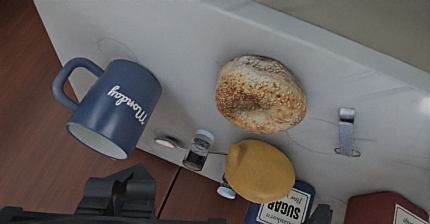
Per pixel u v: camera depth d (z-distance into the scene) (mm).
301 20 262
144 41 329
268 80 264
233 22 261
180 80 366
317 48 252
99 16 321
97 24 334
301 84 294
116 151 387
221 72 295
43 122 661
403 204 389
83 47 385
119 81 351
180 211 616
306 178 459
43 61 724
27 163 620
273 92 265
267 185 372
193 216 615
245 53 287
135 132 352
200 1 258
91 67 359
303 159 414
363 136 324
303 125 348
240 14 256
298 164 431
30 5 790
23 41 741
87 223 180
